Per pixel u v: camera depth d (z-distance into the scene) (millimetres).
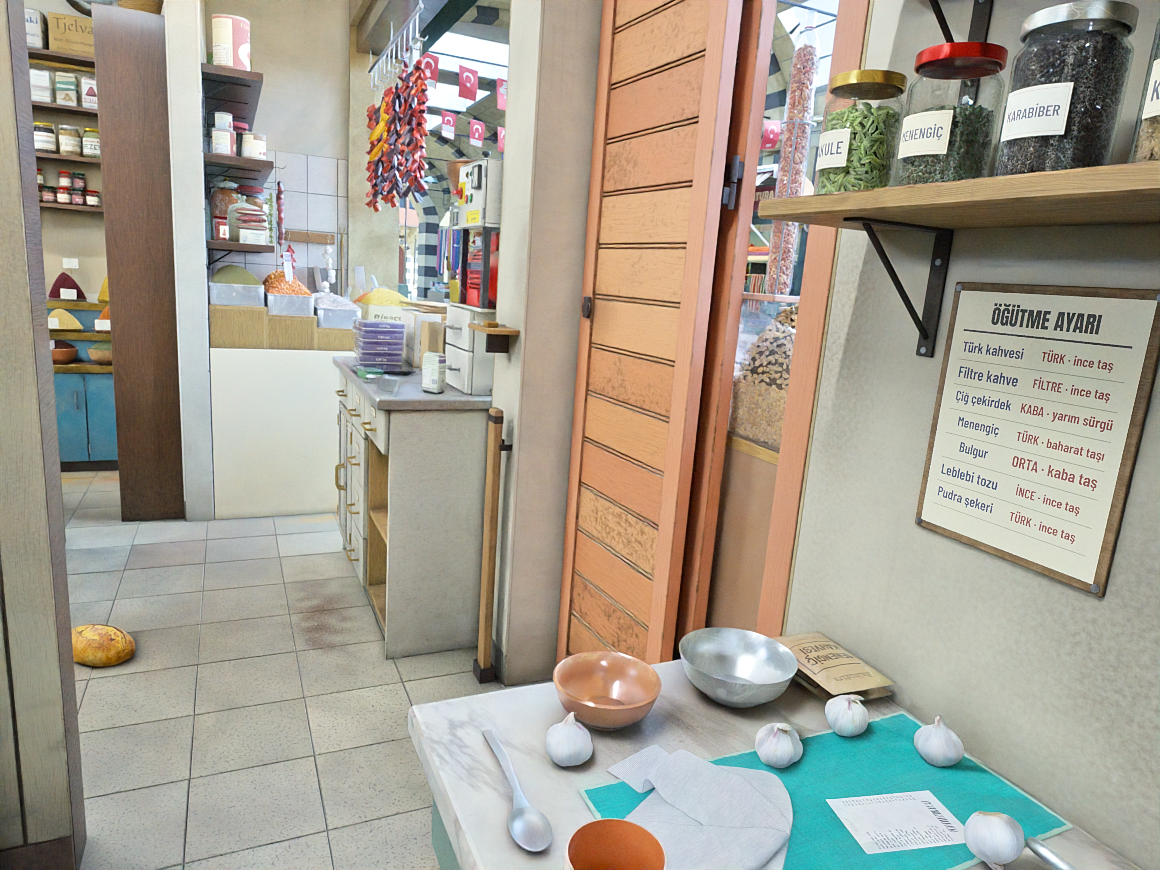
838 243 1060
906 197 722
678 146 1803
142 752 1997
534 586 2415
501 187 2354
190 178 3396
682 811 743
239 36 3438
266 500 3841
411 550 2502
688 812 741
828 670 973
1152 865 714
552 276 2208
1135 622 722
